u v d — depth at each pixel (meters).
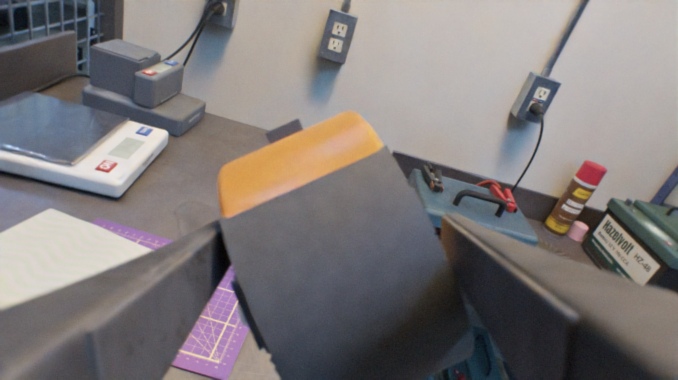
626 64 1.165
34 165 0.591
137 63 0.795
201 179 0.734
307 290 0.091
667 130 1.250
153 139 0.732
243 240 0.094
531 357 0.063
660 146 1.274
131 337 0.061
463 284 0.097
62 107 0.718
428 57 1.171
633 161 1.300
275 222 0.095
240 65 1.198
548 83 1.144
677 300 0.054
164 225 0.608
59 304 0.058
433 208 0.894
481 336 1.397
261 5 1.121
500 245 0.082
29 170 0.594
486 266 0.081
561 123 1.249
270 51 1.177
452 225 0.106
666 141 1.266
